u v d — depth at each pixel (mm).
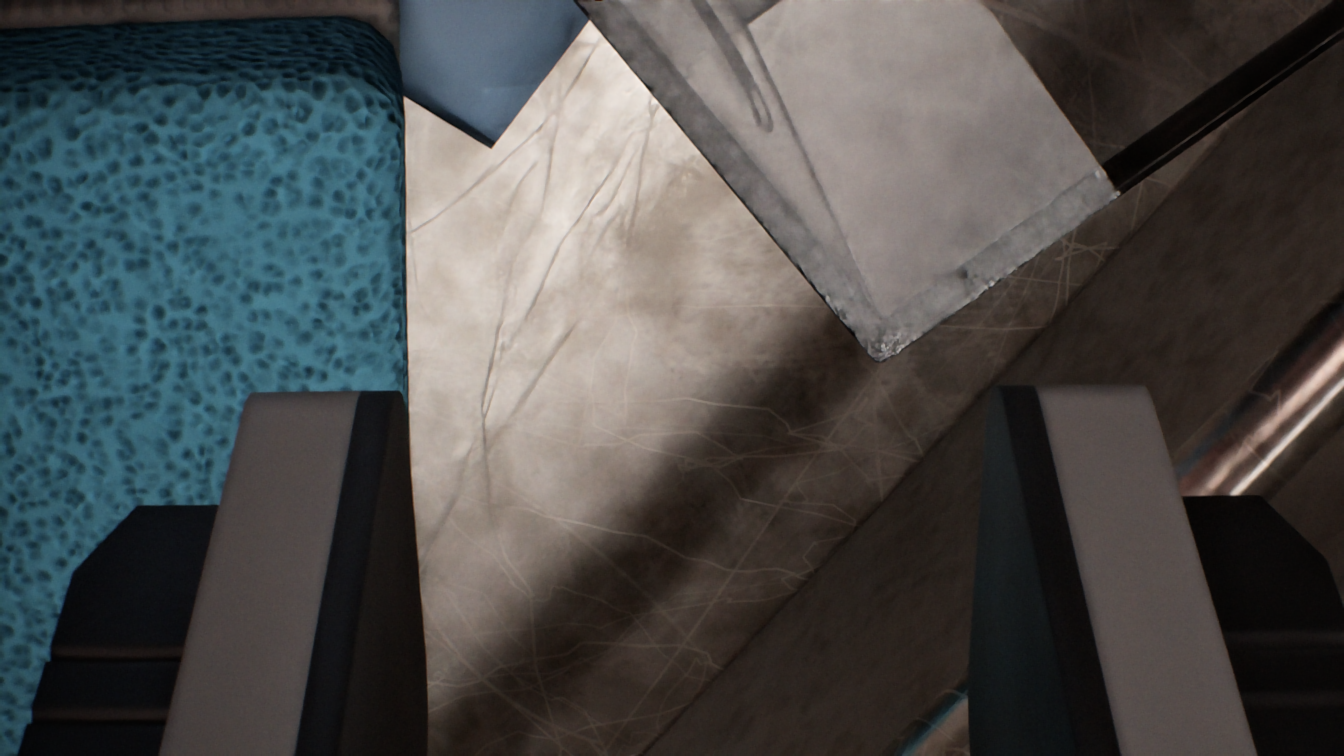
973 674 124
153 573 107
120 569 107
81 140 234
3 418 247
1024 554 105
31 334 243
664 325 290
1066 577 101
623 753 320
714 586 309
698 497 303
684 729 459
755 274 289
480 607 305
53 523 254
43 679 101
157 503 255
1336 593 107
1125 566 102
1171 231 419
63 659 103
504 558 302
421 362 287
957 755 253
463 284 283
